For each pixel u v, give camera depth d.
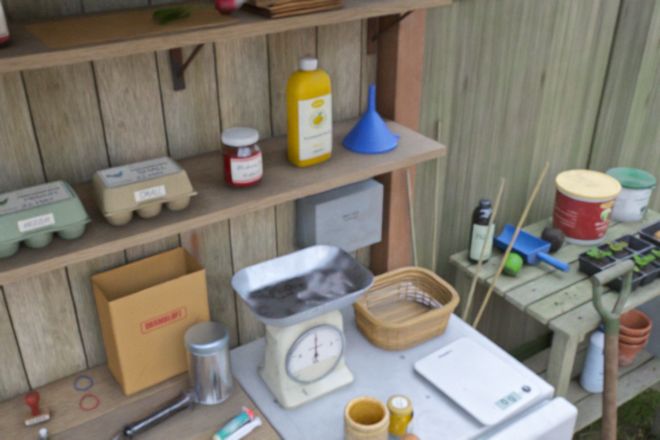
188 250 1.450
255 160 1.201
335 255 1.426
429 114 1.835
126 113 1.251
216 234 1.473
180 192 1.124
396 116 1.519
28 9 1.092
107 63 1.195
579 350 2.396
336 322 1.359
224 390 1.332
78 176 1.250
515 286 1.857
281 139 1.433
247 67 1.349
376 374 1.445
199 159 1.344
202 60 1.291
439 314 1.499
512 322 2.506
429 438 1.287
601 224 2.009
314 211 1.489
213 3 1.203
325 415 1.342
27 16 1.096
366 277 1.346
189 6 1.097
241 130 1.209
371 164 1.314
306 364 1.357
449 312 1.527
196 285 1.341
